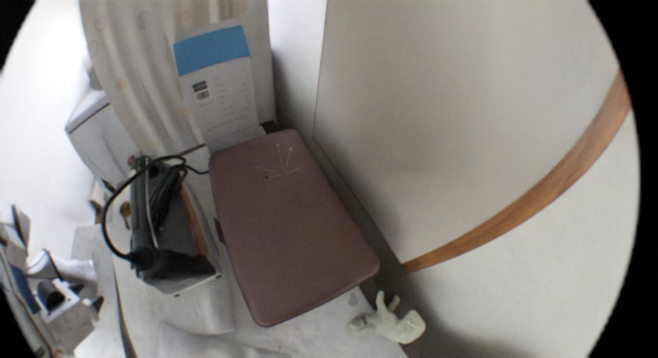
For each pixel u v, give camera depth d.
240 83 0.304
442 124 0.162
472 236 0.175
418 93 0.174
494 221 0.142
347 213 0.256
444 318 0.261
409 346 0.220
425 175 0.209
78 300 0.068
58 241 0.355
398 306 0.430
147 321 0.193
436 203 0.204
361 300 0.276
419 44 0.142
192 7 0.241
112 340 0.177
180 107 0.417
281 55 0.546
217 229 0.235
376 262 0.219
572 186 0.052
